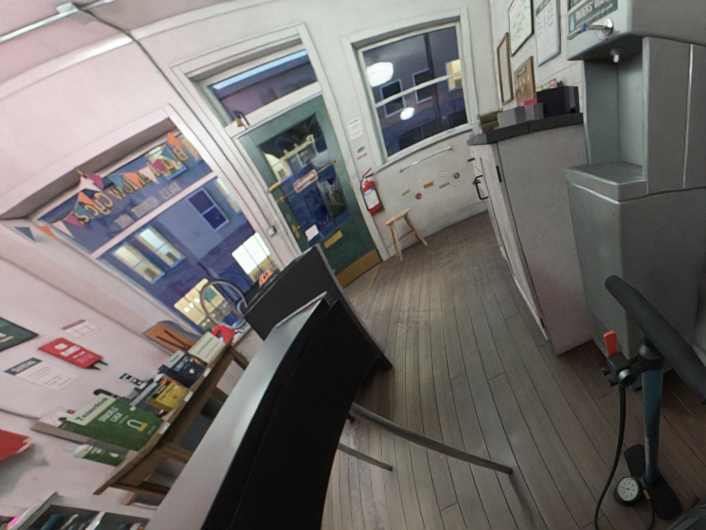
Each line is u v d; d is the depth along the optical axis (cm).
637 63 39.6
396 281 173.9
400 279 175.1
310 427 19.8
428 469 85.1
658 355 38.5
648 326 34.3
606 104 52.2
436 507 76.9
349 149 97.4
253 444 9.2
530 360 118.0
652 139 43.2
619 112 55.4
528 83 103.2
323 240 134.1
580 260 84.9
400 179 165.2
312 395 20.9
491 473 86.8
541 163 62.5
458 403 103.5
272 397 13.1
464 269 171.8
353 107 70.6
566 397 106.7
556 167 65.9
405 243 216.0
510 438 95.3
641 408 104.4
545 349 121.9
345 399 28.4
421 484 81.1
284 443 14.3
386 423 41.9
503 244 116.4
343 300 75.9
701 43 28.6
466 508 78.3
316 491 18.5
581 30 22.8
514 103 141.0
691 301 87.0
